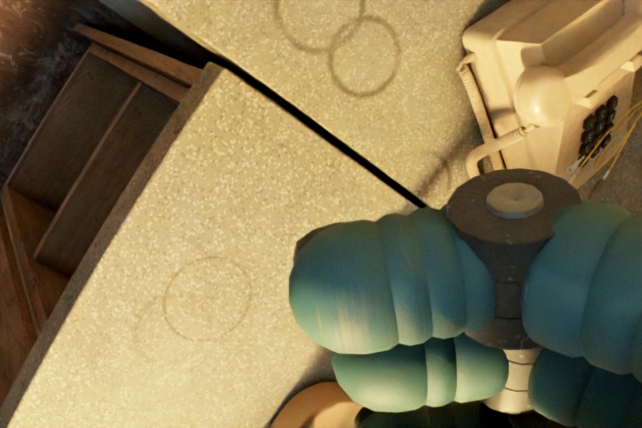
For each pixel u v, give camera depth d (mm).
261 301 629
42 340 561
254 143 578
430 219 59
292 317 651
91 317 552
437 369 67
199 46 962
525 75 567
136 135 924
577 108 617
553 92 557
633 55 591
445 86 655
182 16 514
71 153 1228
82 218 920
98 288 548
